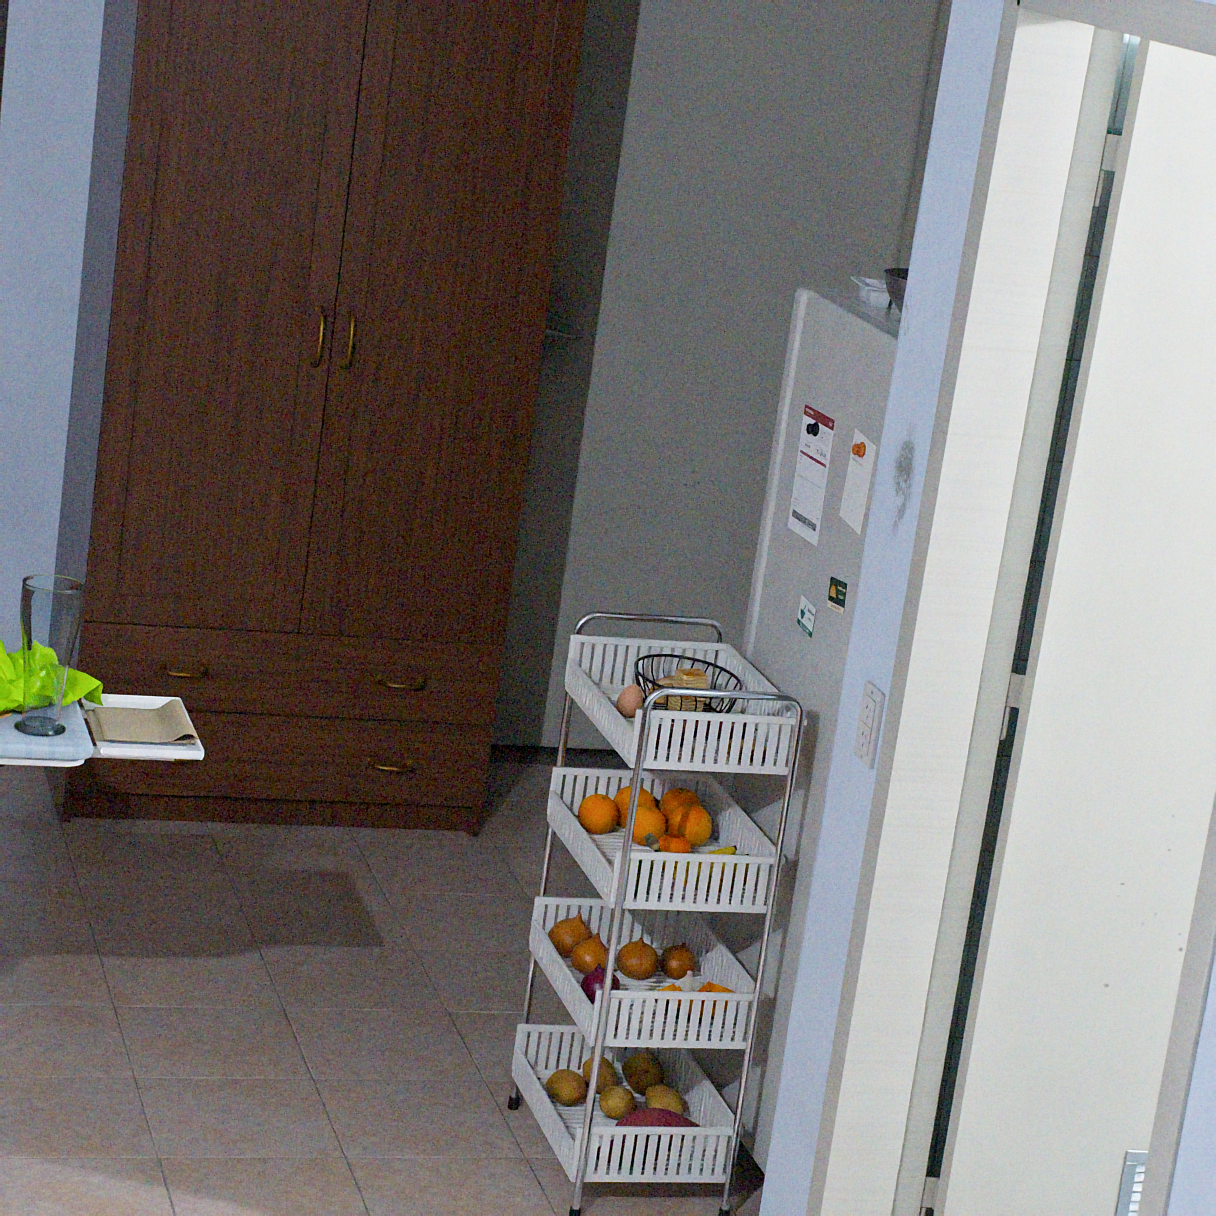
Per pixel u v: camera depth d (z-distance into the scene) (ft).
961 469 14.587
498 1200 16.787
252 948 19.799
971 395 14.496
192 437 21.044
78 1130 16.945
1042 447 14.710
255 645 21.540
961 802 15.120
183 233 20.650
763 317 24.168
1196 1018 11.892
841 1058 15.343
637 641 17.325
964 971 15.763
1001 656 14.959
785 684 17.054
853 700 15.530
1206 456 14.731
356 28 20.555
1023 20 14.055
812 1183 15.626
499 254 21.260
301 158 20.720
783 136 23.807
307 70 20.572
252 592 21.457
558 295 23.678
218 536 21.283
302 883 21.052
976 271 14.331
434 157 20.956
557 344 23.783
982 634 14.855
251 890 20.794
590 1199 16.951
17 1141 16.725
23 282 22.230
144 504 21.084
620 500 24.271
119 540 21.081
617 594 24.483
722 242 23.910
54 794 22.055
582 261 23.654
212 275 20.777
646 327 23.936
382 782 22.072
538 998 19.630
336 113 20.673
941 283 14.765
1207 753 15.156
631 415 24.101
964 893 15.264
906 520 15.003
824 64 23.736
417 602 21.796
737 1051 17.459
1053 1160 15.597
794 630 16.968
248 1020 18.682
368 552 21.599
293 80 20.565
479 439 21.586
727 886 16.399
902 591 14.999
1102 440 14.604
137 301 20.667
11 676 14.804
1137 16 12.888
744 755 16.214
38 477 22.643
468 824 22.481
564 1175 17.196
